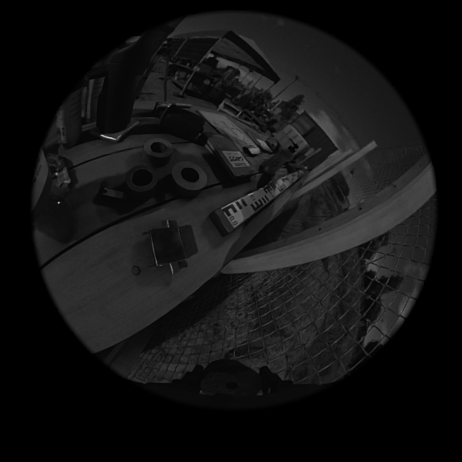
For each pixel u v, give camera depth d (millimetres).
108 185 141
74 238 73
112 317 66
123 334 60
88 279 69
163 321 535
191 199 239
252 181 403
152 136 239
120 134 169
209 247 218
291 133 716
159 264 132
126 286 107
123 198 149
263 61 1701
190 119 248
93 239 99
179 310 648
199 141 340
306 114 4980
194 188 220
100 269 91
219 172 326
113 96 82
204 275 188
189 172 247
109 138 150
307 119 5016
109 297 81
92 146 124
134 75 75
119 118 139
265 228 1608
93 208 112
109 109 101
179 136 297
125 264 121
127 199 158
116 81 58
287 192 553
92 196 115
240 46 1063
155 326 462
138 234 153
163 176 221
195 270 183
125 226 143
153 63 476
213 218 238
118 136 164
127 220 149
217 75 6556
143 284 125
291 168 837
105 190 127
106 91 61
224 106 2422
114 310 75
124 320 76
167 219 193
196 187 224
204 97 2908
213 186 294
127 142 189
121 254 123
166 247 147
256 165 481
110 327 53
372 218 246
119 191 145
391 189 193
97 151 133
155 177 180
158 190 203
